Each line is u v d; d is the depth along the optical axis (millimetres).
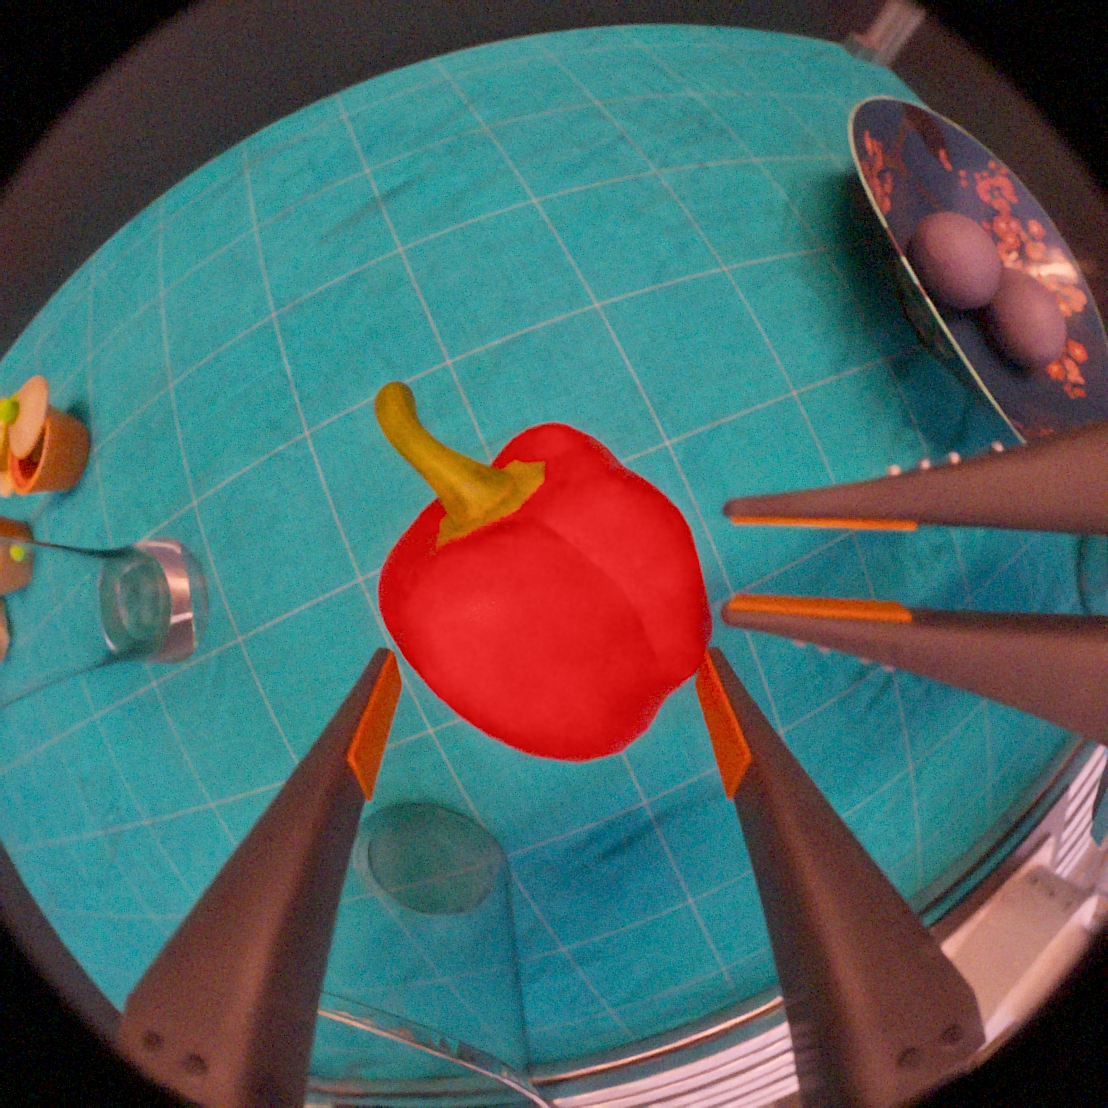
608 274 214
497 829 210
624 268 214
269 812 70
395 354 210
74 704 201
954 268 161
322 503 209
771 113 219
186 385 206
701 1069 172
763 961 214
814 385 217
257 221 208
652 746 213
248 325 208
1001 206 163
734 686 104
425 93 212
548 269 213
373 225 210
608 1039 211
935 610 77
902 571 218
